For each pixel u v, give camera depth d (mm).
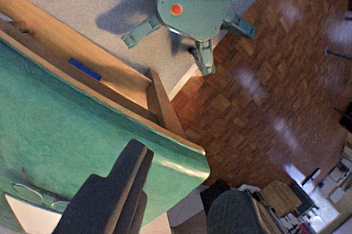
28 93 109
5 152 117
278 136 1570
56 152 144
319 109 1665
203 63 648
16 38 161
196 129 1136
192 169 233
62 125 133
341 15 1001
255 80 1072
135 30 506
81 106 154
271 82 1131
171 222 1967
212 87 998
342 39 1179
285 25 908
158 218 511
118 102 287
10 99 99
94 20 613
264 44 943
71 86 164
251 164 1678
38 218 193
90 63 495
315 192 6438
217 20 542
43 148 136
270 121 1374
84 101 164
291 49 1029
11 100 100
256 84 1094
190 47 801
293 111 1437
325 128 2116
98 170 175
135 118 227
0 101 94
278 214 1859
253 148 1509
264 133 1439
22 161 132
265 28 884
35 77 121
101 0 575
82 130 145
